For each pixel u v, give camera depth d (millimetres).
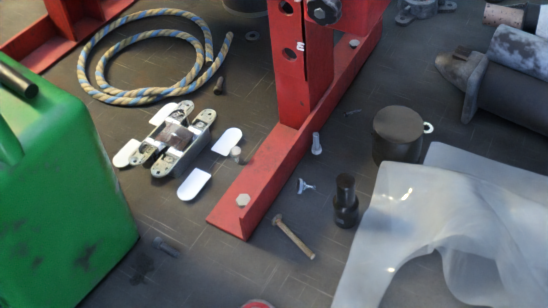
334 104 754
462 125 732
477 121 736
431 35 890
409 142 637
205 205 648
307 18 568
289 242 604
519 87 684
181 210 643
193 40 889
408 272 568
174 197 658
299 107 700
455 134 720
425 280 560
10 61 524
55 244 480
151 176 685
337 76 748
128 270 580
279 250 597
